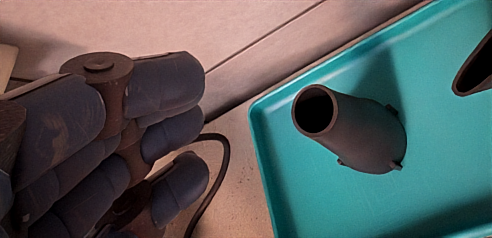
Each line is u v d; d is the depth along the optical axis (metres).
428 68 0.253
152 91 0.057
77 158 0.060
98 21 0.209
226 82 0.313
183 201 0.086
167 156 0.340
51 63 0.224
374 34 0.266
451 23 0.260
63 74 0.052
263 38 0.278
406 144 0.237
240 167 0.296
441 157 0.225
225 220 0.282
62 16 0.198
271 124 0.295
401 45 0.271
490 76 0.144
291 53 0.310
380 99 0.260
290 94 0.295
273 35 0.279
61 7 0.193
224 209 0.286
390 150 0.214
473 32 0.249
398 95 0.255
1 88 0.185
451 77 0.243
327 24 0.292
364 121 0.188
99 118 0.051
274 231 0.238
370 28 0.320
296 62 0.326
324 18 0.283
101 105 0.051
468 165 0.217
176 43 0.248
